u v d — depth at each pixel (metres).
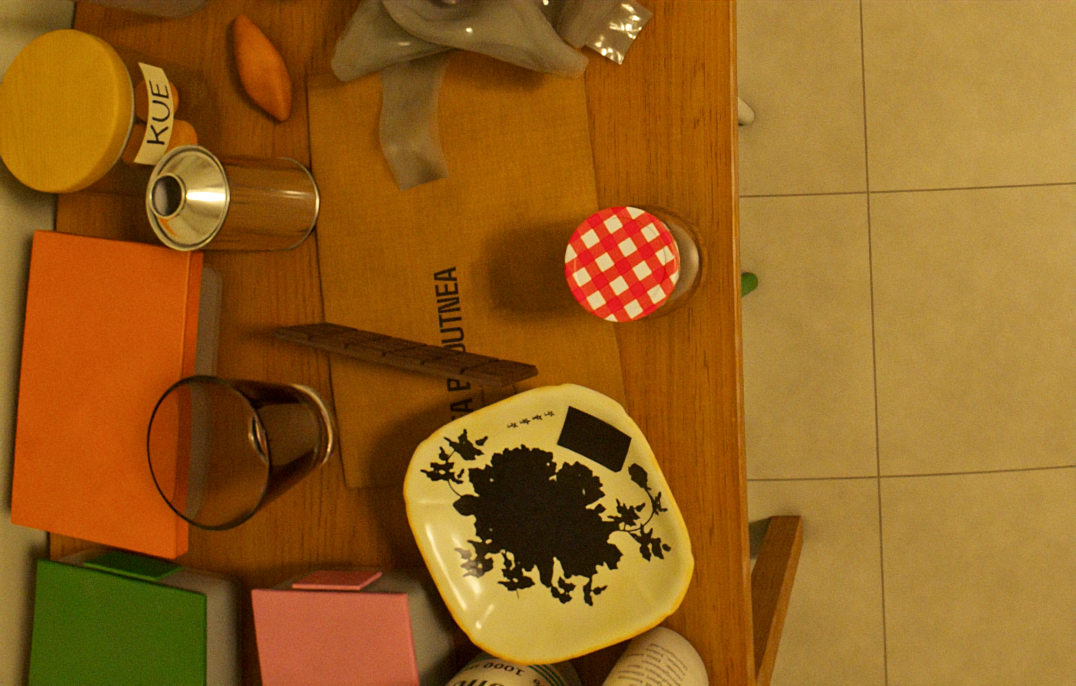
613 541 0.571
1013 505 1.292
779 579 1.026
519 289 0.642
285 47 0.685
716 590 0.602
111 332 0.577
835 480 1.303
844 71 1.427
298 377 0.633
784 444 1.314
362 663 0.527
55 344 0.574
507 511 0.574
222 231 0.559
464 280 0.644
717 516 0.613
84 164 0.547
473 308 0.640
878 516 1.291
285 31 0.687
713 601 0.601
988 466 1.304
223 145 0.669
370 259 0.647
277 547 0.606
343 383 0.628
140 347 0.575
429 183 0.658
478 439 0.568
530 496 0.576
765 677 0.802
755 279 1.348
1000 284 1.359
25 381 0.569
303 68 0.681
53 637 0.540
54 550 0.601
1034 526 1.285
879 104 1.416
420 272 0.645
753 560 1.279
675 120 0.671
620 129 0.670
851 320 1.351
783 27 1.442
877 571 1.274
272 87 0.655
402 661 0.527
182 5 0.693
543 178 0.659
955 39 1.435
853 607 1.263
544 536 0.572
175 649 0.541
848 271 1.365
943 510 1.292
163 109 0.602
